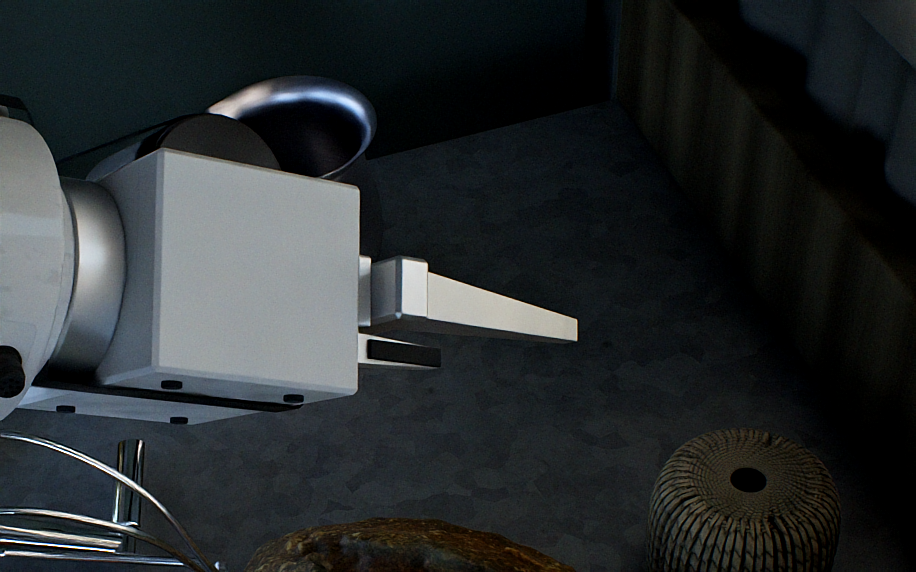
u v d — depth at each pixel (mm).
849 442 767
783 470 670
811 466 670
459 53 1065
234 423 830
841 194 740
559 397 812
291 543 686
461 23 1049
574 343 837
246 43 1025
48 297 419
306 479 796
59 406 500
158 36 1008
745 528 653
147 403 491
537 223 907
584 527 753
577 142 952
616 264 874
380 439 808
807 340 796
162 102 1042
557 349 836
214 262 440
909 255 707
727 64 819
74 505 805
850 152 799
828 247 750
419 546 648
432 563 643
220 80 1040
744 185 824
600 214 905
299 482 796
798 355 810
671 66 880
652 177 920
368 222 841
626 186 918
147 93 1035
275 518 782
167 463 817
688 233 884
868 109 777
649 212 900
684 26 851
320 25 1028
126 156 481
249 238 447
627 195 913
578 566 738
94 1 982
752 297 843
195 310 435
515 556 659
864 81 770
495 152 956
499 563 645
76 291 437
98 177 492
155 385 453
